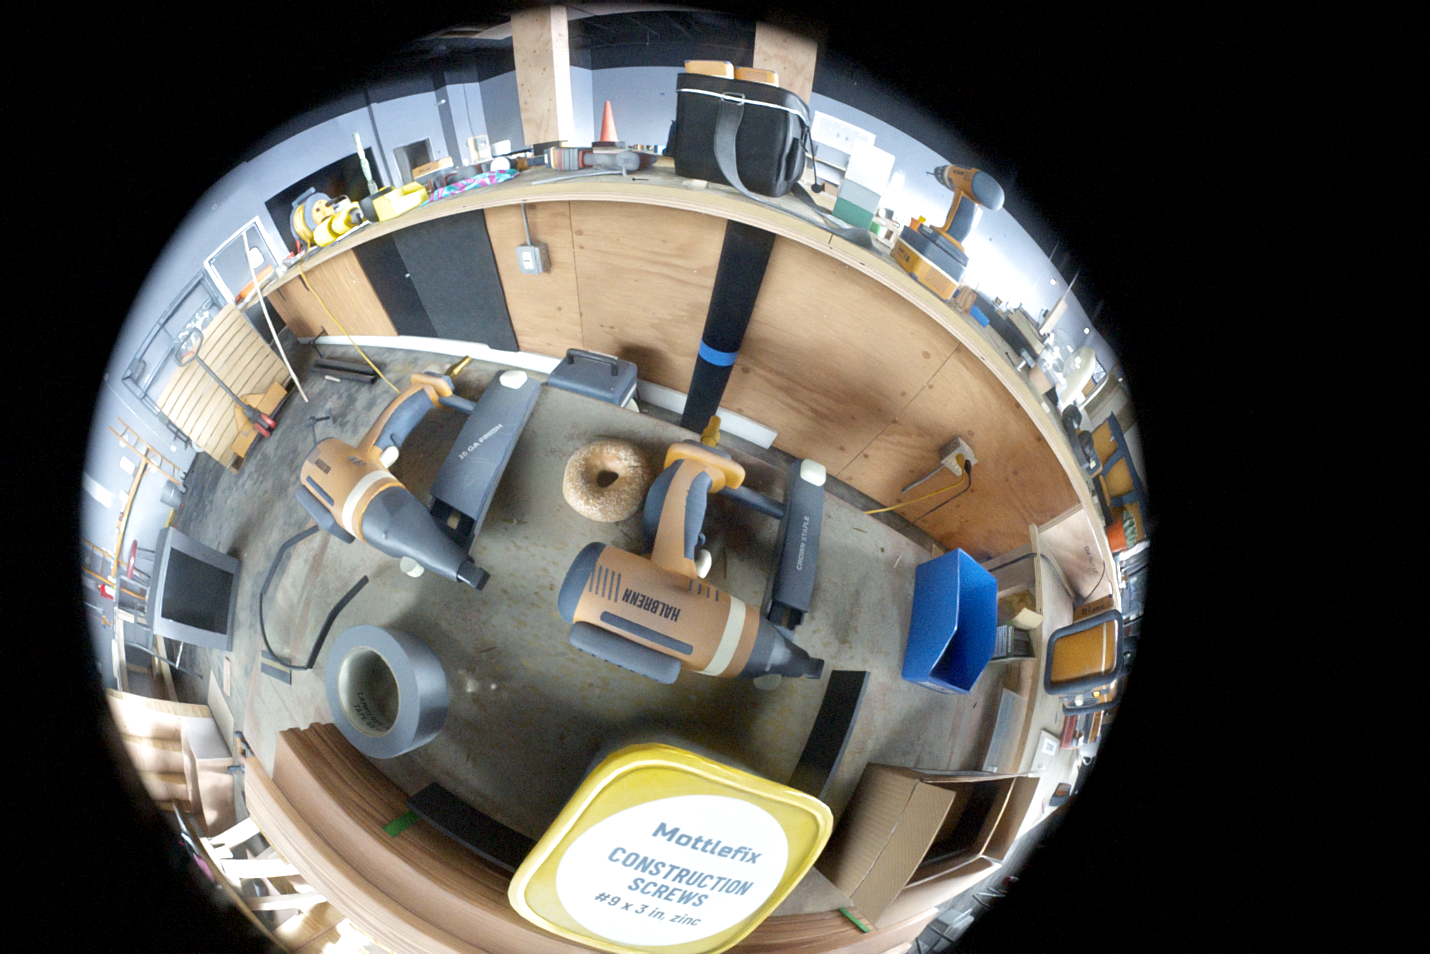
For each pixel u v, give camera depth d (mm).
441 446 325
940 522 954
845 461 1056
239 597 970
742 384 1015
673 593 204
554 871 92
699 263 671
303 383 1608
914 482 905
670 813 106
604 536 283
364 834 109
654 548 229
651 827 103
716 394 970
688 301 809
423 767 204
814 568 236
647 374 1182
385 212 399
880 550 273
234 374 997
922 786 111
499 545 281
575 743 219
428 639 249
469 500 258
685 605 200
